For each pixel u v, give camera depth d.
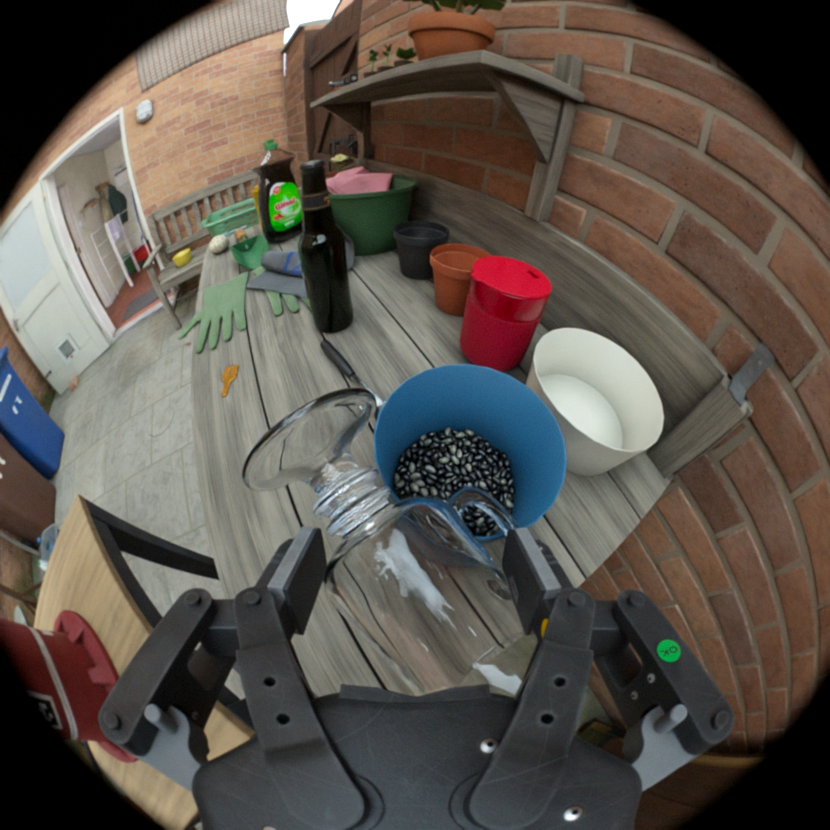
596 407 0.346
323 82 0.658
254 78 0.725
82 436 1.129
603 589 0.558
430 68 0.152
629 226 0.248
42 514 0.649
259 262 0.514
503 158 0.340
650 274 0.257
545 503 0.185
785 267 0.086
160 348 1.570
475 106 0.298
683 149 0.117
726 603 0.240
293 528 0.252
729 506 0.242
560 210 0.321
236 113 0.929
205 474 0.271
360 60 0.371
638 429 0.295
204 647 0.055
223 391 0.328
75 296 1.015
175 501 1.039
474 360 0.352
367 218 0.446
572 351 0.342
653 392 0.279
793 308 0.098
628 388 0.318
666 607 0.378
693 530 0.309
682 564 0.336
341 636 0.205
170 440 1.198
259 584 0.075
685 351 0.237
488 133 0.325
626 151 0.181
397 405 0.226
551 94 0.162
